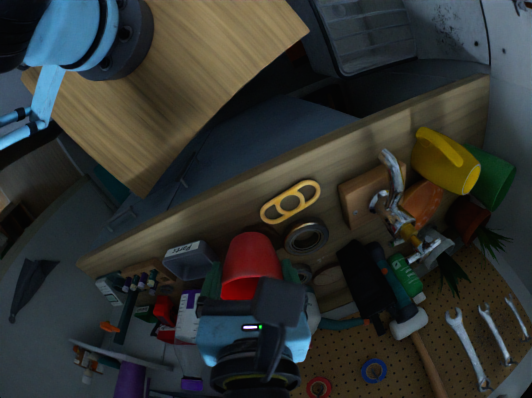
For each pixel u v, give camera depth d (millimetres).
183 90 262
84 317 614
